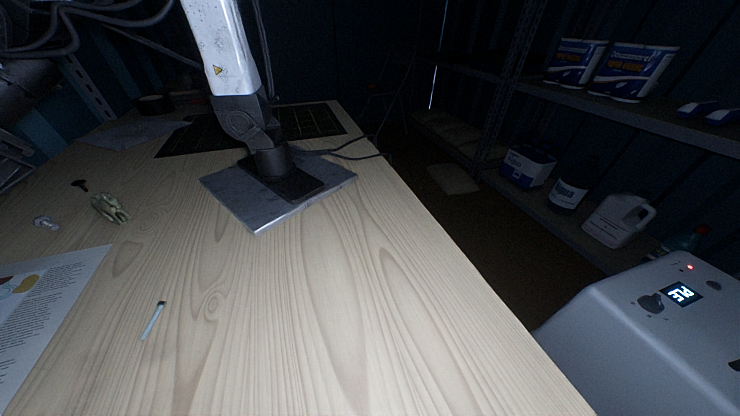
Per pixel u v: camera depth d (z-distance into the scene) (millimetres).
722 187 1002
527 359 219
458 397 197
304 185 399
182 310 254
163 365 214
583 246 1175
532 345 228
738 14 881
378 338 233
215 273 290
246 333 236
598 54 1084
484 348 226
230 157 523
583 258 1243
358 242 330
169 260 305
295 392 199
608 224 1145
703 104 825
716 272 507
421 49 2407
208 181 425
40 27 256
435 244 328
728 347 392
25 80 280
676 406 387
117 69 941
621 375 455
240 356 220
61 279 282
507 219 1478
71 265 298
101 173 469
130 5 268
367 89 2146
